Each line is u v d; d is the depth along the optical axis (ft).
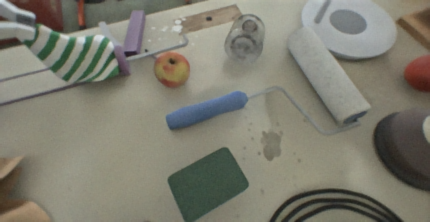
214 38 1.428
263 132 1.127
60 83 1.258
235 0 1.604
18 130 1.123
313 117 1.169
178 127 1.079
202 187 0.901
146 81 1.268
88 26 5.125
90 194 0.983
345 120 1.064
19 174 1.012
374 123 1.155
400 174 0.996
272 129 1.135
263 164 1.051
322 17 1.380
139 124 1.143
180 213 0.950
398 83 1.274
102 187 0.998
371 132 1.131
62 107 1.186
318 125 1.045
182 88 1.248
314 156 1.071
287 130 1.133
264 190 0.996
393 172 1.014
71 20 5.213
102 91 1.235
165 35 1.438
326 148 1.090
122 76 1.283
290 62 1.340
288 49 1.389
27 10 4.420
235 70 1.309
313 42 1.191
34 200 0.970
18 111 1.173
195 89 1.245
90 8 5.413
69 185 1.001
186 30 1.459
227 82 1.269
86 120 1.151
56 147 1.083
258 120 1.158
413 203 0.975
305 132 1.129
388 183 1.014
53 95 1.221
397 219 0.930
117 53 1.135
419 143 0.922
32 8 4.423
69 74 1.119
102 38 1.160
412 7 1.582
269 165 1.049
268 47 1.396
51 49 0.979
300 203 0.972
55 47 0.981
